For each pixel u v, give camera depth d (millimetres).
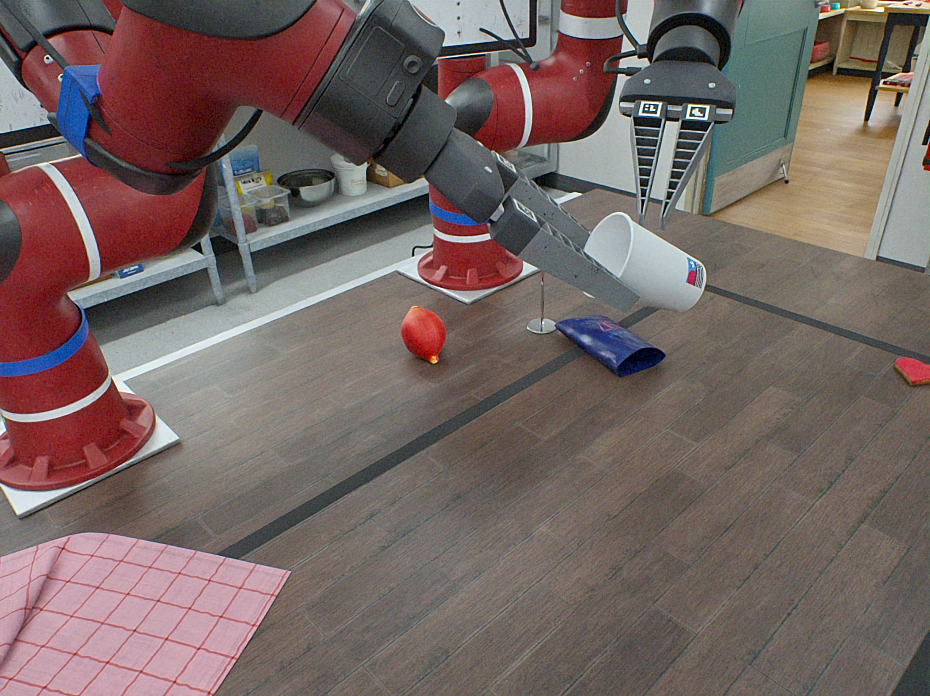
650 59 719
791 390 1033
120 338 3088
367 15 429
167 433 995
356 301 1334
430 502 868
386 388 1082
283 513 862
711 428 966
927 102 2867
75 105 472
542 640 697
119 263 822
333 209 3625
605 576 760
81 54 503
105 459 931
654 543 796
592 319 1165
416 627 716
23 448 916
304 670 680
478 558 789
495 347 1171
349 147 469
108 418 950
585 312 1259
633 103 665
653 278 550
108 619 738
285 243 3925
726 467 898
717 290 1308
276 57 426
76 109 473
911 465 887
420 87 482
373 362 1147
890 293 1270
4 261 737
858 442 928
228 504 880
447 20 1153
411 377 1105
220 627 724
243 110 3639
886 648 673
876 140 5086
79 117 476
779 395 1024
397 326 1245
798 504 838
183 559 805
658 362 1104
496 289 1339
